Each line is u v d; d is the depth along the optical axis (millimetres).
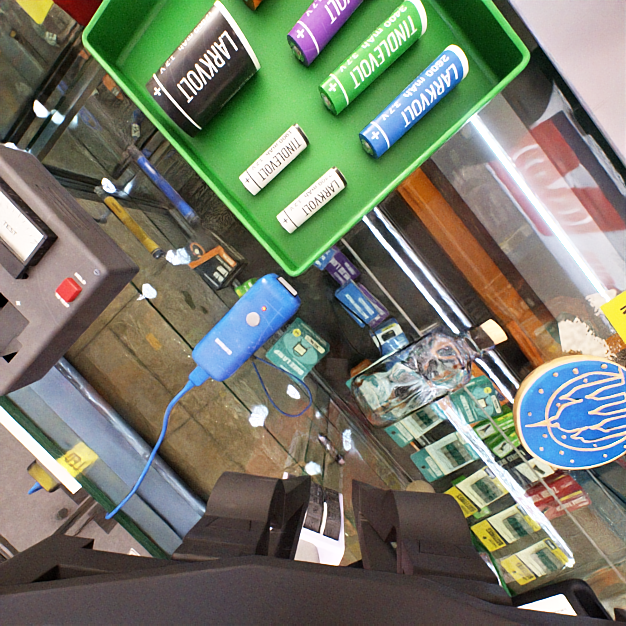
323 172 184
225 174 192
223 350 180
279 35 172
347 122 177
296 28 155
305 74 174
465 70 152
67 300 188
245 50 152
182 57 150
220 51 149
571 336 190
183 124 166
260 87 179
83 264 185
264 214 194
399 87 170
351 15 165
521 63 141
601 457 198
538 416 197
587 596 222
